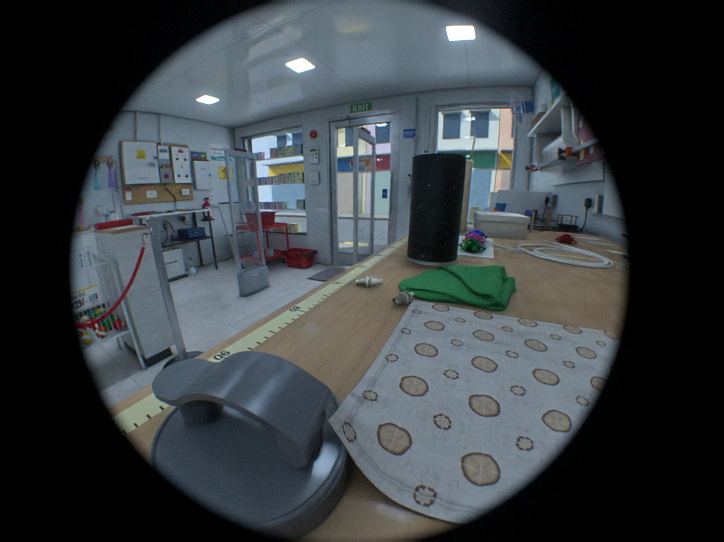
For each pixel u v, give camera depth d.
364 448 0.110
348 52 1.838
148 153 2.721
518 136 2.317
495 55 1.679
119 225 1.421
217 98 2.625
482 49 1.627
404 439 0.124
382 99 2.813
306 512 0.076
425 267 0.447
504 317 0.255
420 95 2.621
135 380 1.297
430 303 0.293
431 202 0.427
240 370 0.098
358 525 0.084
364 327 0.242
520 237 0.754
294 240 3.967
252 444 0.098
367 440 0.116
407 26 1.452
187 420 0.105
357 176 1.702
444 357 0.193
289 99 2.848
